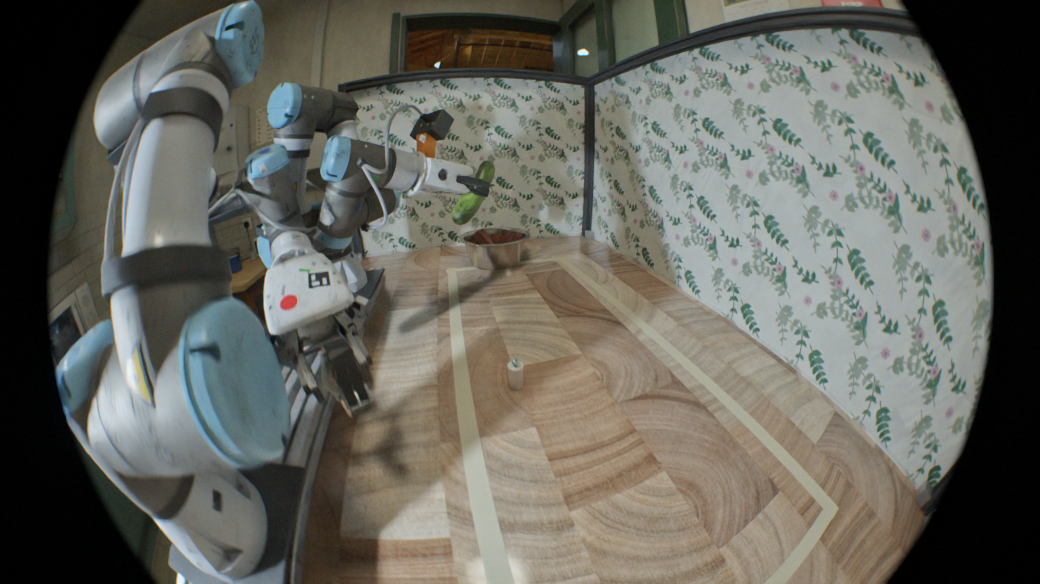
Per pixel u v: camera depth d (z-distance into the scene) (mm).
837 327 224
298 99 246
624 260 811
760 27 193
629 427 282
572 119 881
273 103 234
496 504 204
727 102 364
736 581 79
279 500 125
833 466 125
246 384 78
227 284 92
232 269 954
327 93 304
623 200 814
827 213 229
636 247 788
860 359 172
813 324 273
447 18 1080
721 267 485
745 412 262
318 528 141
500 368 392
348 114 363
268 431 81
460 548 158
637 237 775
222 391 57
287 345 182
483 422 300
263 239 325
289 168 245
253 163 192
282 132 265
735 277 450
